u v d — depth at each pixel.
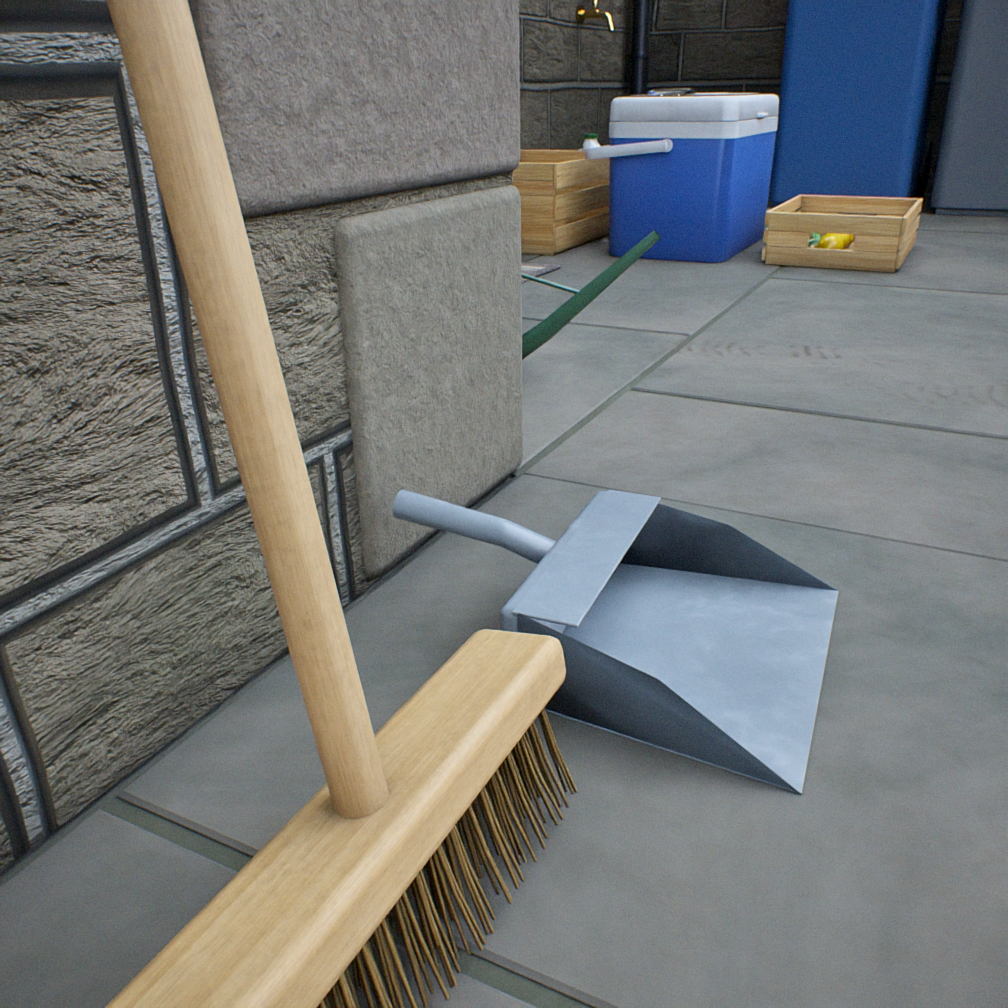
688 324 1.578
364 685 0.626
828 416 1.134
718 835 0.495
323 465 0.668
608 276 1.191
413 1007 0.376
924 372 1.291
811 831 0.497
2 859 0.479
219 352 0.306
